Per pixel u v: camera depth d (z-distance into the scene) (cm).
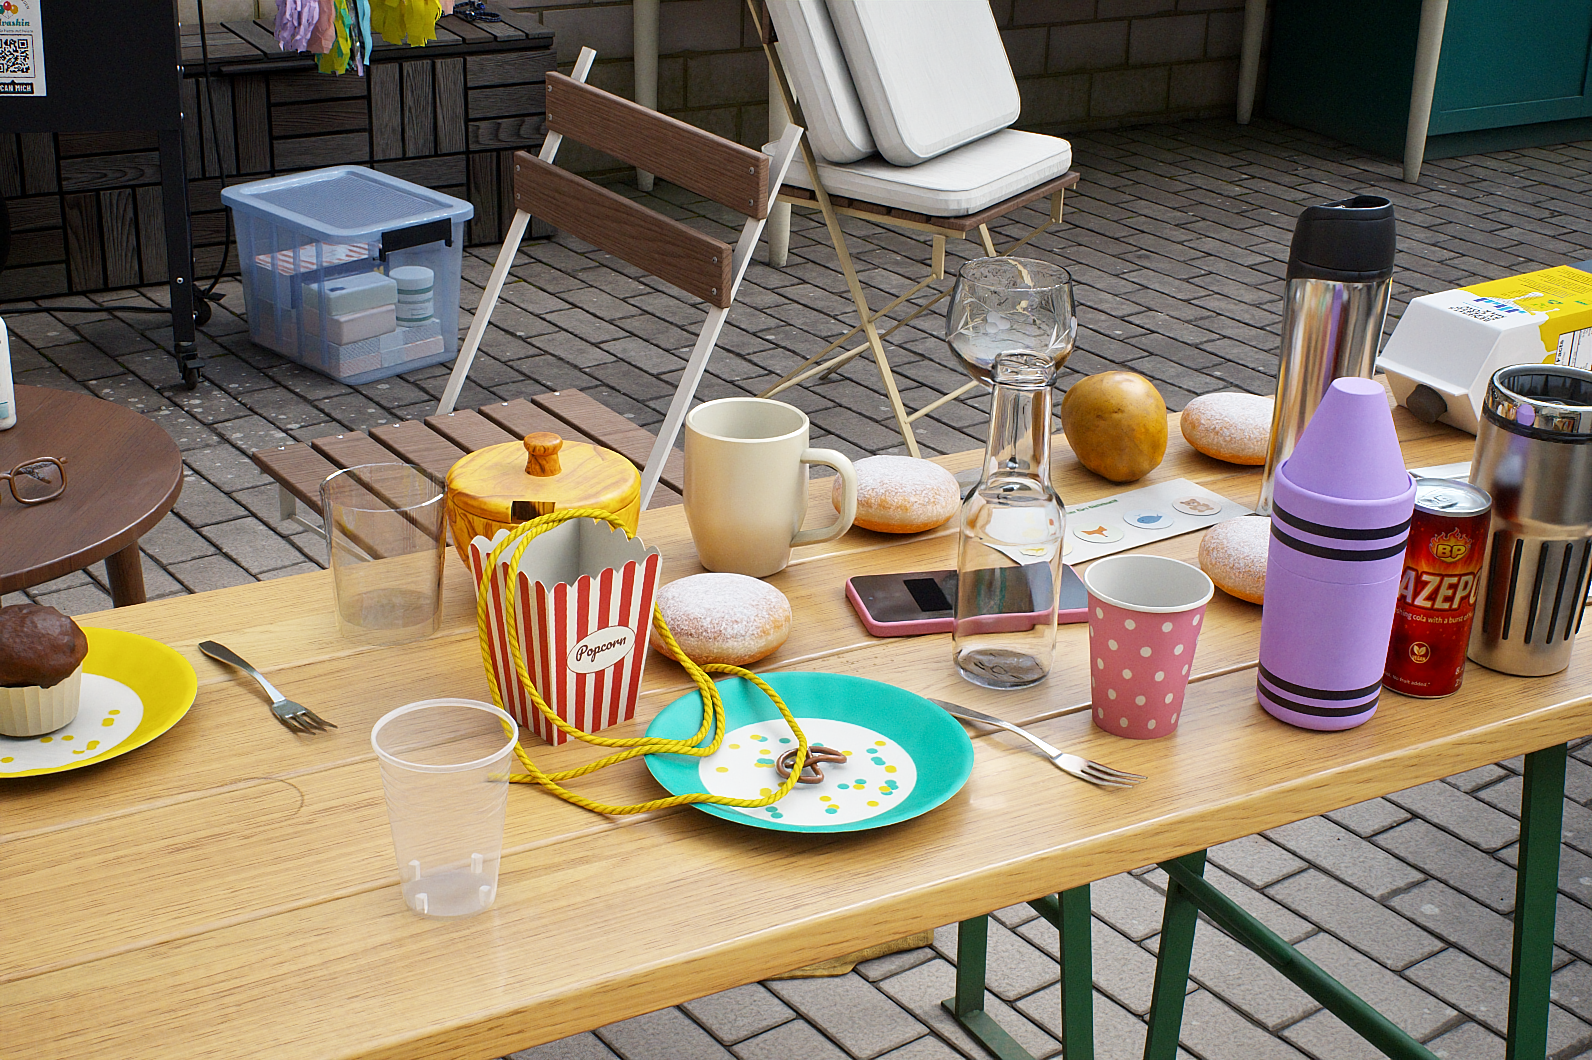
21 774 121.5
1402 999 242.2
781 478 147.0
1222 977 244.9
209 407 388.7
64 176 430.9
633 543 130.6
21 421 237.6
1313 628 131.0
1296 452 130.4
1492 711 137.0
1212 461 172.4
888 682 137.9
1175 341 436.8
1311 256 152.5
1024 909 255.8
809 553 154.7
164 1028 104.4
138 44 372.1
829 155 348.3
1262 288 469.4
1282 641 132.6
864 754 129.6
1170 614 128.3
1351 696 132.6
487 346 421.5
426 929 112.4
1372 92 573.3
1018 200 354.8
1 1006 105.5
